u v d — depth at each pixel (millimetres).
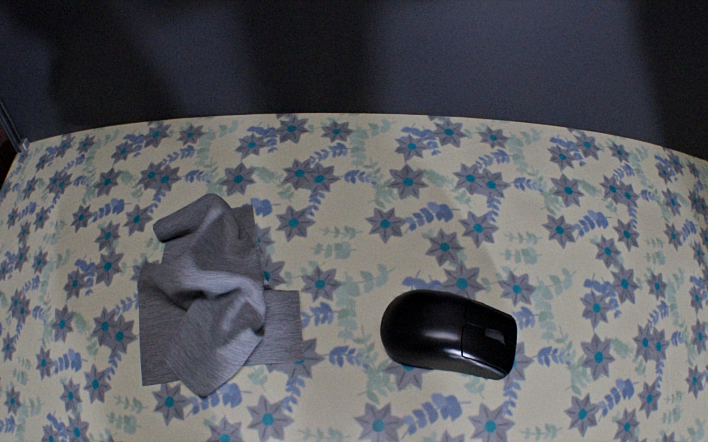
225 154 496
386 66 462
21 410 325
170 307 396
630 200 443
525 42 413
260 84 490
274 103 514
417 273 408
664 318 362
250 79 484
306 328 384
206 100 510
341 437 333
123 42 427
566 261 407
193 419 341
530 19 388
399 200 452
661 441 289
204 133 517
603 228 425
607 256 407
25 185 503
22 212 475
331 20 417
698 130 440
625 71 409
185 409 346
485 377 349
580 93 456
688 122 436
